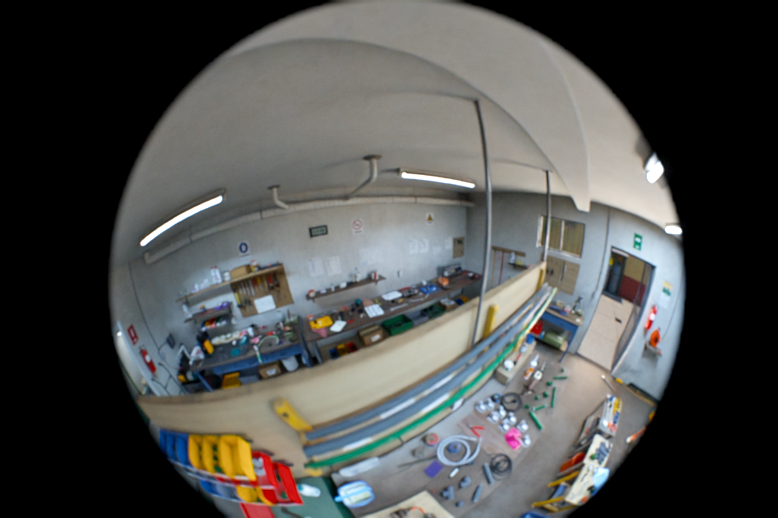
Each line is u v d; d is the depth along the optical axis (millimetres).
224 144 323
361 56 167
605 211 1161
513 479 722
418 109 482
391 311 2642
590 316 1730
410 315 3523
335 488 589
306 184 1617
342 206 2398
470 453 742
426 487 559
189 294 1310
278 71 128
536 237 2478
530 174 1216
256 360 1703
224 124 212
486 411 1030
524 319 798
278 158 733
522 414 901
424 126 643
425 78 278
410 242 3205
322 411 461
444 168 1513
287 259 2215
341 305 2879
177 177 248
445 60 110
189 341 1436
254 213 1603
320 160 988
